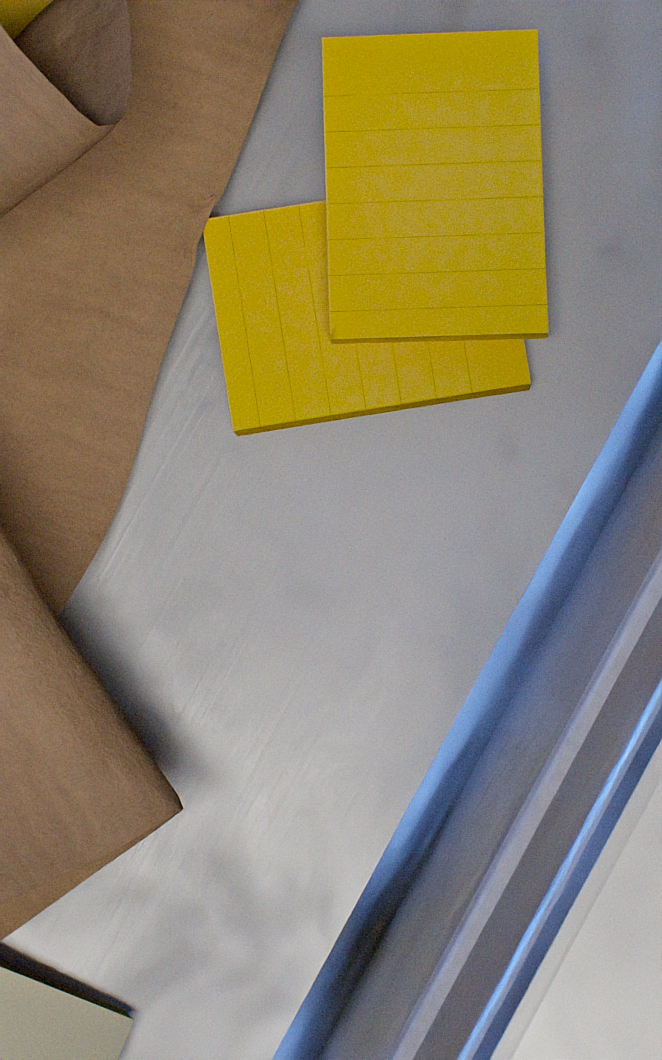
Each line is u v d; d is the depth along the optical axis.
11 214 0.500
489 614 0.495
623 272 0.499
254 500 0.497
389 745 0.493
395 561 0.496
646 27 0.503
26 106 0.439
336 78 0.487
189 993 0.490
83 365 0.494
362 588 0.496
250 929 0.491
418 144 0.486
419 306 0.483
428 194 0.485
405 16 0.504
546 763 0.375
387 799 0.492
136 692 0.495
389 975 0.441
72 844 0.450
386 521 0.496
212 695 0.495
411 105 0.486
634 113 0.502
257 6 0.493
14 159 0.445
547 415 0.497
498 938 0.342
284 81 0.504
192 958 0.491
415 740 0.493
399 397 0.490
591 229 0.500
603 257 0.500
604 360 0.498
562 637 0.459
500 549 0.496
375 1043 0.410
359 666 0.494
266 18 0.495
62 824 0.449
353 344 0.491
